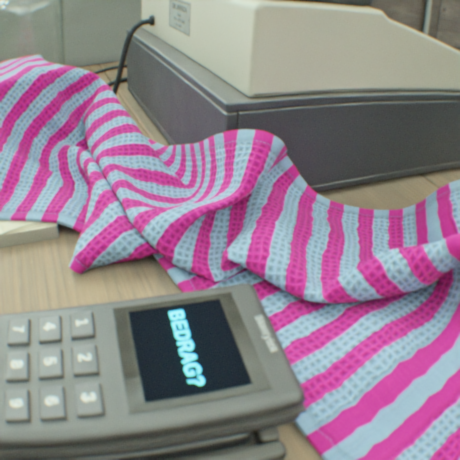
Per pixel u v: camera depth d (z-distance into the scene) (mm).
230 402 173
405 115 400
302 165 385
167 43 490
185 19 418
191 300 219
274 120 348
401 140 416
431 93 399
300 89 346
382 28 340
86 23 719
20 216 340
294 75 336
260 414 174
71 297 295
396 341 247
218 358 190
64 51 732
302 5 305
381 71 365
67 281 308
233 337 201
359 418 222
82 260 306
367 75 362
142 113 568
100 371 182
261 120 344
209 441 182
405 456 202
